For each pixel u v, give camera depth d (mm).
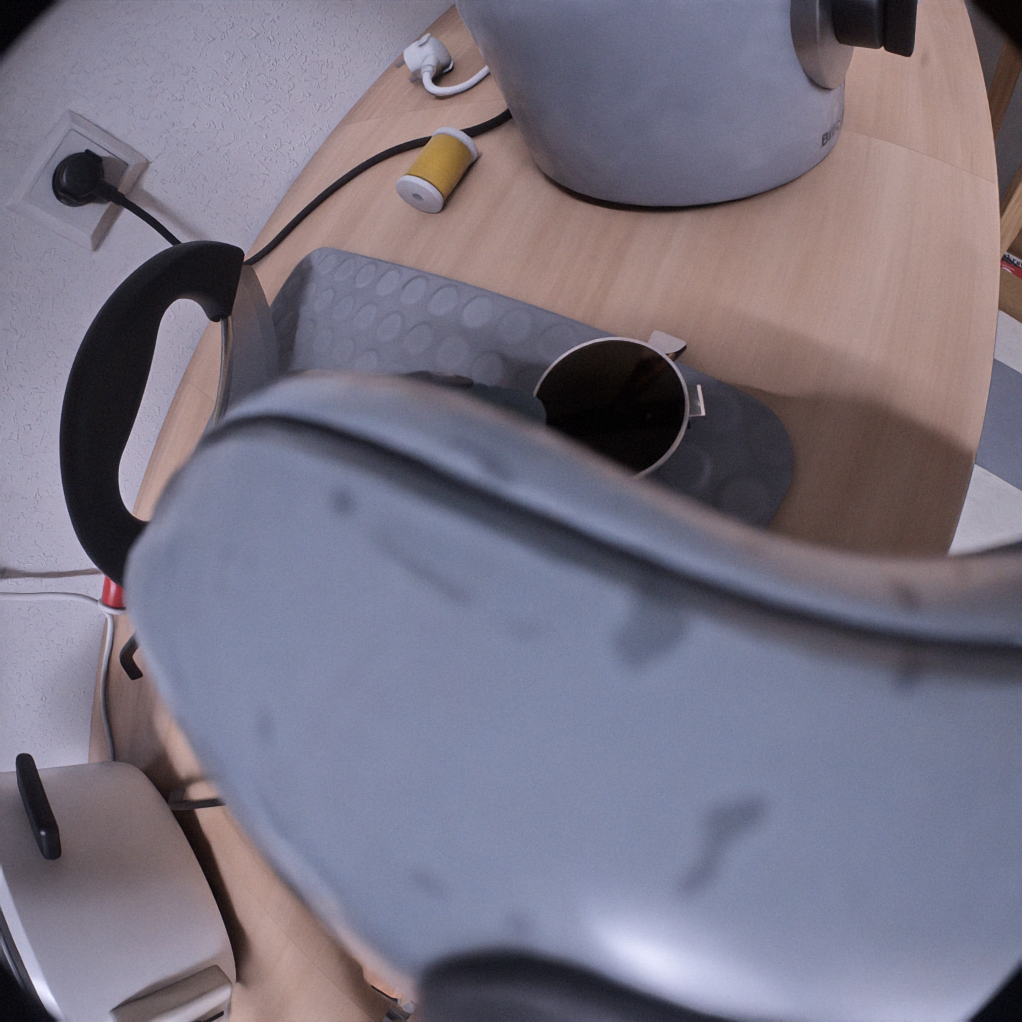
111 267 238
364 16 267
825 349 137
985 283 109
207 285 176
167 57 177
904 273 125
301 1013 174
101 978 103
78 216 192
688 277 162
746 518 137
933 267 120
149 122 200
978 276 111
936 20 111
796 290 144
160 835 202
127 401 148
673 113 114
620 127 127
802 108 106
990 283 108
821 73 88
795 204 147
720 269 157
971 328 112
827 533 129
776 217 150
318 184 298
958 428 112
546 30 96
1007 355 696
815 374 137
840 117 119
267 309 222
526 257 196
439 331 202
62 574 288
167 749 258
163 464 312
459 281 203
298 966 181
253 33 212
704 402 148
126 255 243
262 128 274
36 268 188
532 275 192
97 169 174
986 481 705
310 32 245
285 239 296
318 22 243
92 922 123
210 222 286
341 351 228
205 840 228
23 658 265
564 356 158
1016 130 428
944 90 114
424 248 225
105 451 141
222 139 254
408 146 251
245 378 214
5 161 129
